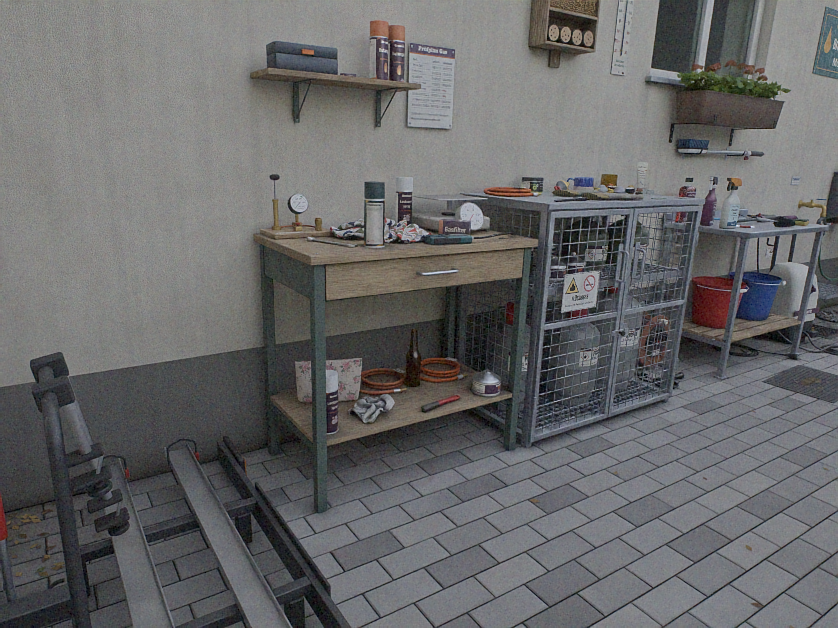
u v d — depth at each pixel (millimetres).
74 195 1762
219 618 1306
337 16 2066
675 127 3239
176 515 1878
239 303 2122
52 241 1760
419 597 1564
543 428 2447
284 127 2058
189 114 1881
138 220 1874
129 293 1912
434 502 1990
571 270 2461
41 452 1883
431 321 2627
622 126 3003
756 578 1675
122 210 1842
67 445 1920
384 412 2080
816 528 1913
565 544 1796
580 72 2756
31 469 1879
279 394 2205
